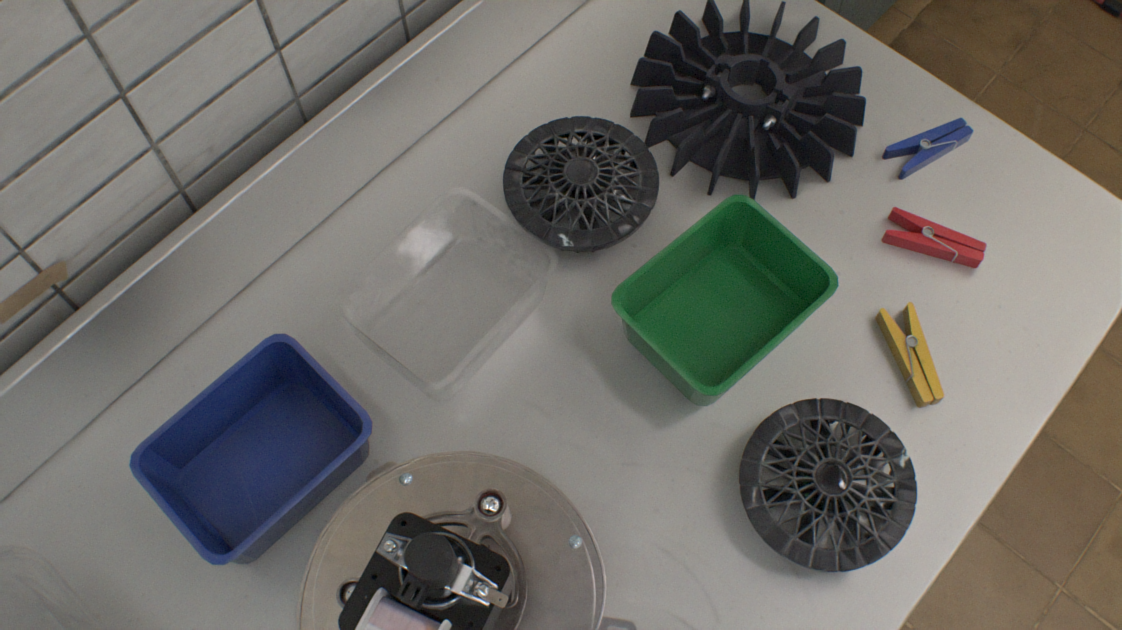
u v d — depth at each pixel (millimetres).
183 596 608
